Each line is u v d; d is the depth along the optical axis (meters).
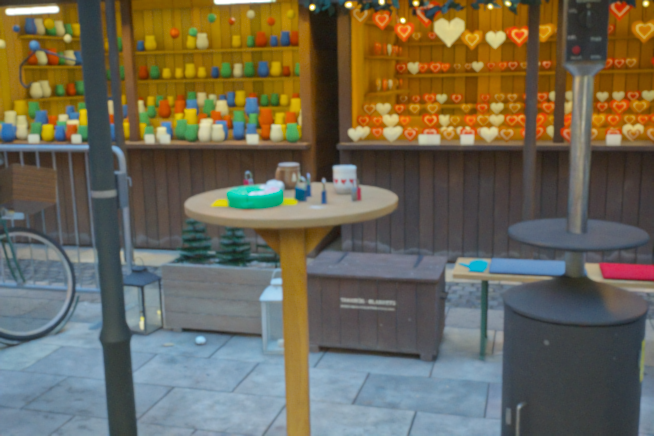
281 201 2.332
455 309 4.763
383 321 3.936
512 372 2.269
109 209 2.388
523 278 3.794
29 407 3.480
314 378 3.735
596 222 2.376
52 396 3.594
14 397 3.591
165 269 4.392
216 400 3.506
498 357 3.951
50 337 4.416
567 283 2.243
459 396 3.490
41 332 4.399
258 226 2.132
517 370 2.244
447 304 4.868
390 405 3.412
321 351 4.093
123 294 2.468
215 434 3.175
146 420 3.318
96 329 4.538
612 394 2.138
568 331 2.109
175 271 4.376
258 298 4.264
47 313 4.871
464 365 3.854
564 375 2.137
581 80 2.142
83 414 3.394
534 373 2.190
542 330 2.149
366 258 4.244
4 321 4.730
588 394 2.131
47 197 4.421
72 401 3.534
